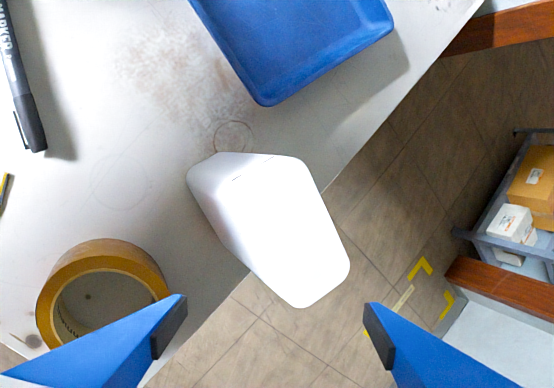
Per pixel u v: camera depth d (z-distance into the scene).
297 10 0.301
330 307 1.326
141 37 0.255
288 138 0.321
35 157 0.235
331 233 0.189
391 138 1.334
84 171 0.253
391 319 0.099
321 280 0.191
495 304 1.426
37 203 0.240
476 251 1.703
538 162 1.492
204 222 0.299
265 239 0.173
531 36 0.450
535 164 1.499
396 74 0.364
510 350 1.301
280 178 0.172
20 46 0.218
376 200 1.343
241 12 0.281
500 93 1.628
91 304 0.267
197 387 1.140
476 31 0.522
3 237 0.232
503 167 1.713
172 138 0.278
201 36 0.274
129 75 0.256
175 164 0.282
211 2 0.269
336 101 0.336
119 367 0.067
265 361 1.240
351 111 0.345
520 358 1.244
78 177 0.251
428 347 0.079
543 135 1.893
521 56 1.694
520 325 1.347
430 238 1.515
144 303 0.286
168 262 0.290
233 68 0.261
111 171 0.261
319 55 0.315
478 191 1.633
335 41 0.322
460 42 0.567
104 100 0.251
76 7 0.230
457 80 1.465
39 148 0.223
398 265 1.451
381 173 1.335
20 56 0.212
